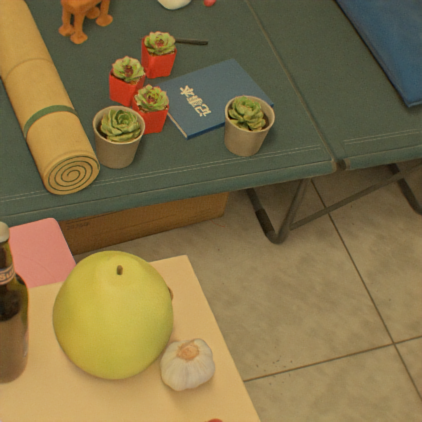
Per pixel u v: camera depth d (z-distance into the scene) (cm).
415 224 227.0
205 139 190.3
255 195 222.3
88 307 100.2
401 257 220.4
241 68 202.2
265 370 197.4
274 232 216.5
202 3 215.0
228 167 186.7
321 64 208.6
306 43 212.0
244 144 185.7
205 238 215.4
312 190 228.5
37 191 176.4
